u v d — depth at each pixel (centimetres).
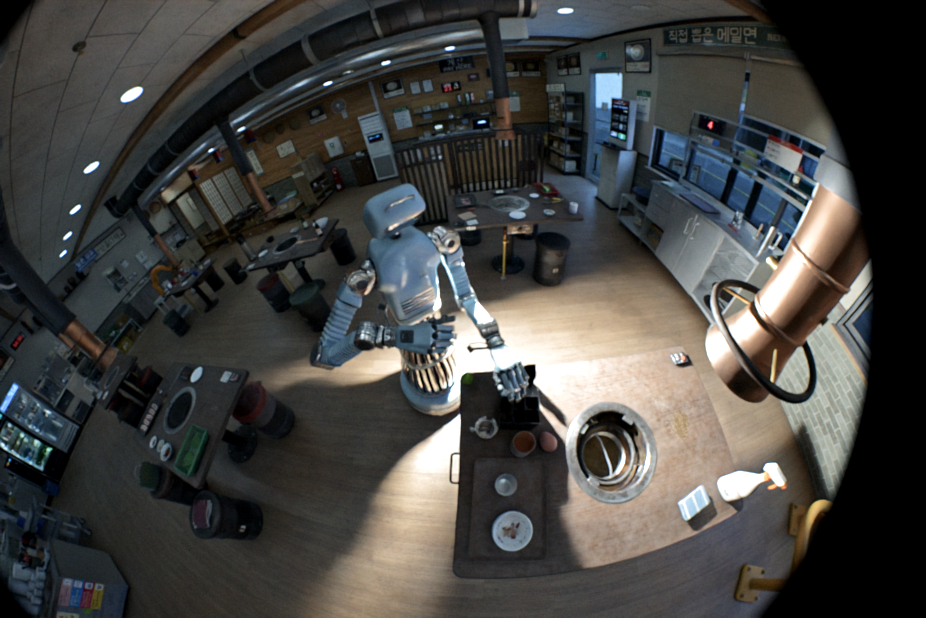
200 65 90.4
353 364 212.0
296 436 173.5
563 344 167.8
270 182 670.6
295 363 230.5
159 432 116.4
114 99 61.9
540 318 191.2
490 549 52.5
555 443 66.3
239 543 113.3
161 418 125.5
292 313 291.3
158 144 188.9
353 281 82.8
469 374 94.6
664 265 180.3
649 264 188.8
